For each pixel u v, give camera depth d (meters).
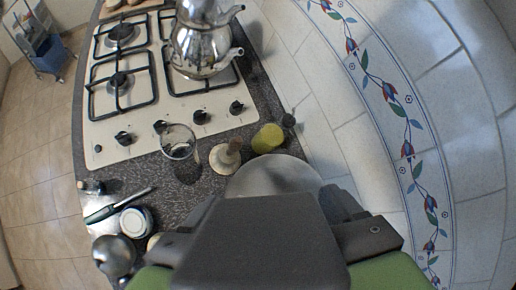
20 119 0.727
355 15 0.235
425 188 0.198
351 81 0.295
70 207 0.812
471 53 0.093
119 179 0.354
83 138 0.342
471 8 0.063
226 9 0.312
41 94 0.918
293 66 0.426
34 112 0.842
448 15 0.102
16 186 0.543
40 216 0.626
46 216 0.663
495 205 0.070
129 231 0.286
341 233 0.055
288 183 0.128
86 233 0.802
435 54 0.145
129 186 0.358
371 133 0.285
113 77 0.399
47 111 0.923
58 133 0.935
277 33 0.438
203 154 0.447
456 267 0.110
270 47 0.484
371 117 0.277
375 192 0.298
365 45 0.243
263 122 0.532
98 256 0.202
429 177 0.190
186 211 0.385
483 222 0.086
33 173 0.708
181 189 0.400
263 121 0.533
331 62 0.321
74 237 0.738
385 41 0.210
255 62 0.551
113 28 0.448
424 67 0.167
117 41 0.420
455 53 0.116
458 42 0.106
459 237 0.124
